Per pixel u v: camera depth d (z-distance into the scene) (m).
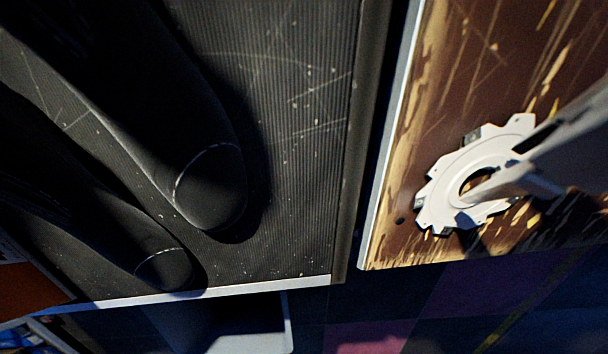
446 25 0.131
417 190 0.194
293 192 0.213
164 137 0.159
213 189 0.190
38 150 0.164
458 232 0.216
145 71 0.132
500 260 0.815
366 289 0.982
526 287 0.884
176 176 0.182
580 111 0.086
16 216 0.268
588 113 0.083
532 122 0.153
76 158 0.207
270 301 1.052
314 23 0.140
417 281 0.922
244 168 0.192
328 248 0.252
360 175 0.197
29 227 0.278
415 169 0.184
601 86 0.109
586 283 0.842
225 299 1.106
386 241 0.231
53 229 0.276
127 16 0.118
